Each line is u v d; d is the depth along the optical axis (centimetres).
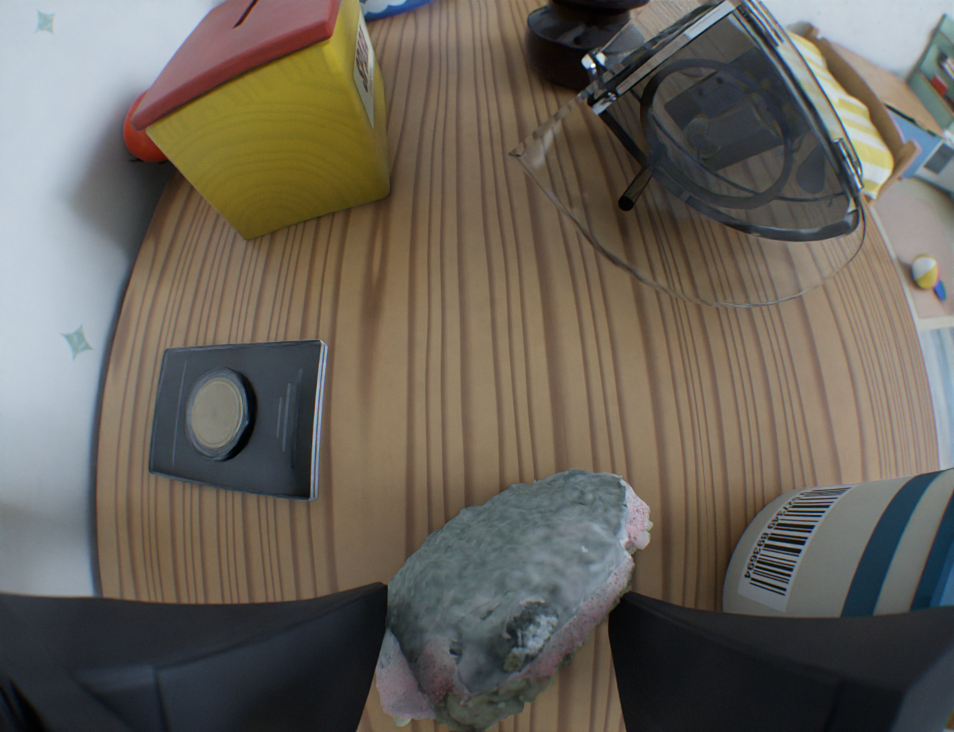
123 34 11.5
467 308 13.3
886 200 101.7
